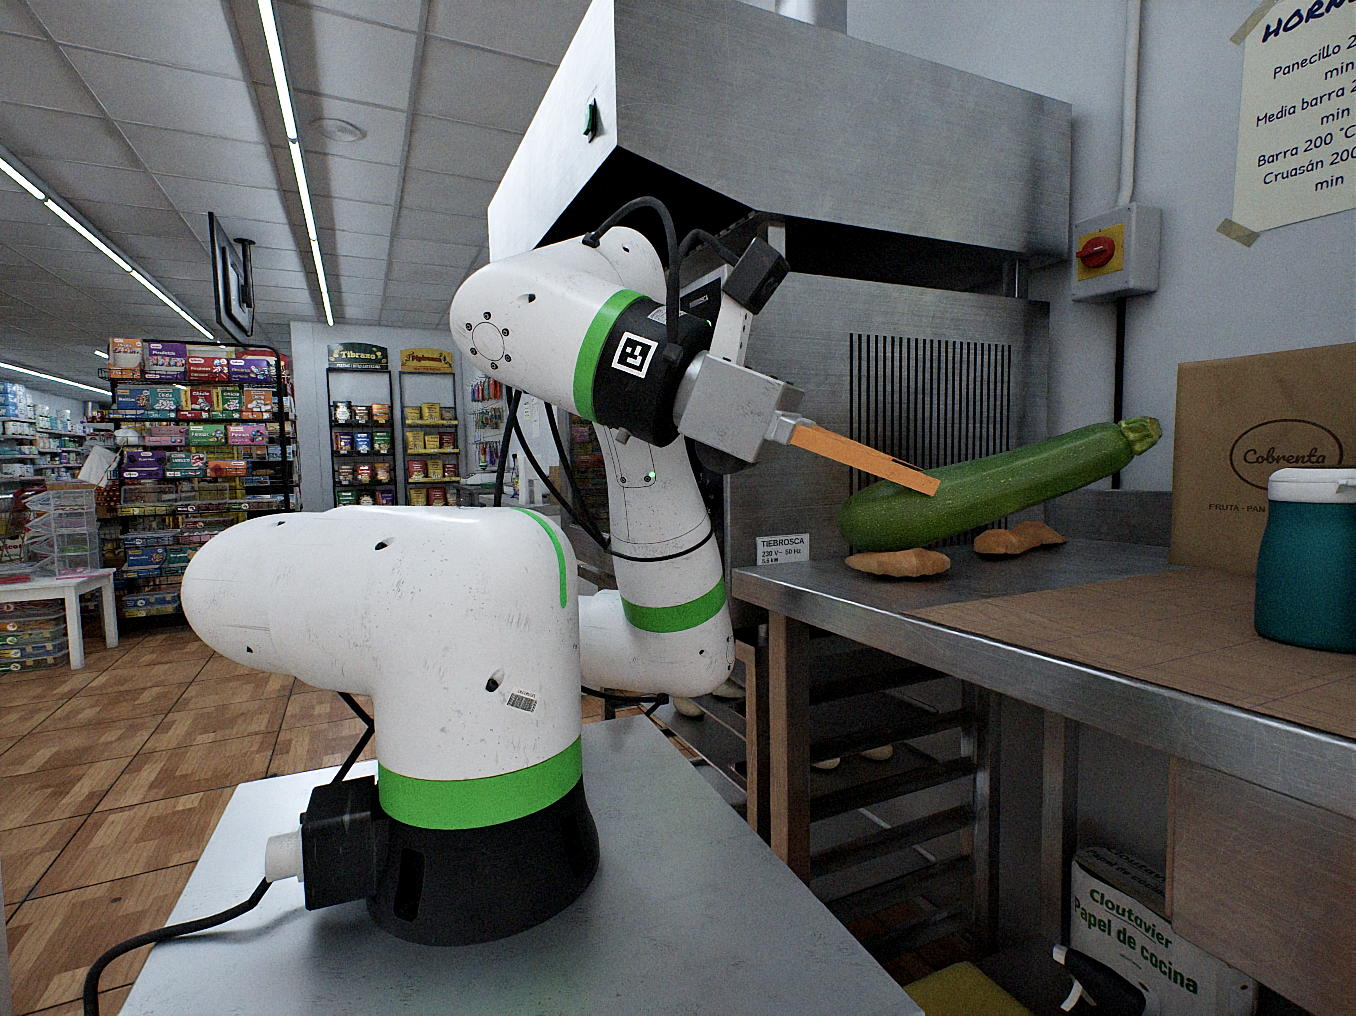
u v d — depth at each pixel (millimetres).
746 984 363
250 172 3571
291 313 6919
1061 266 1214
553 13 2338
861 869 1310
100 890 1688
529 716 412
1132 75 1075
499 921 400
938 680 1522
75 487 4587
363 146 3296
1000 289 1329
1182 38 1028
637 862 472
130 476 4117
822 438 429
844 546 1009
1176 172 1042
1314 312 903
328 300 6187
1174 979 881
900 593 728
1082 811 1229
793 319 946
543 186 1133
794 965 375
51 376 11093
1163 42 1051
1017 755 1346
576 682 453
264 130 3116
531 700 412
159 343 4271
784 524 960
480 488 4575
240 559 467
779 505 954
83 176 3604
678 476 691
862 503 451
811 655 995
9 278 5517
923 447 1064
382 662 407
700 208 1600
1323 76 884
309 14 2327
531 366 490
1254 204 955
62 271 5333
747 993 357
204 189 3787
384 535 429
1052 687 492
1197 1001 862
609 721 724
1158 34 1057
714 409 447
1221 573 804
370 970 378
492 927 398
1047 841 1169
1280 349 937
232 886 456
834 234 1018
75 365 10253
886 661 1320
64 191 3794
